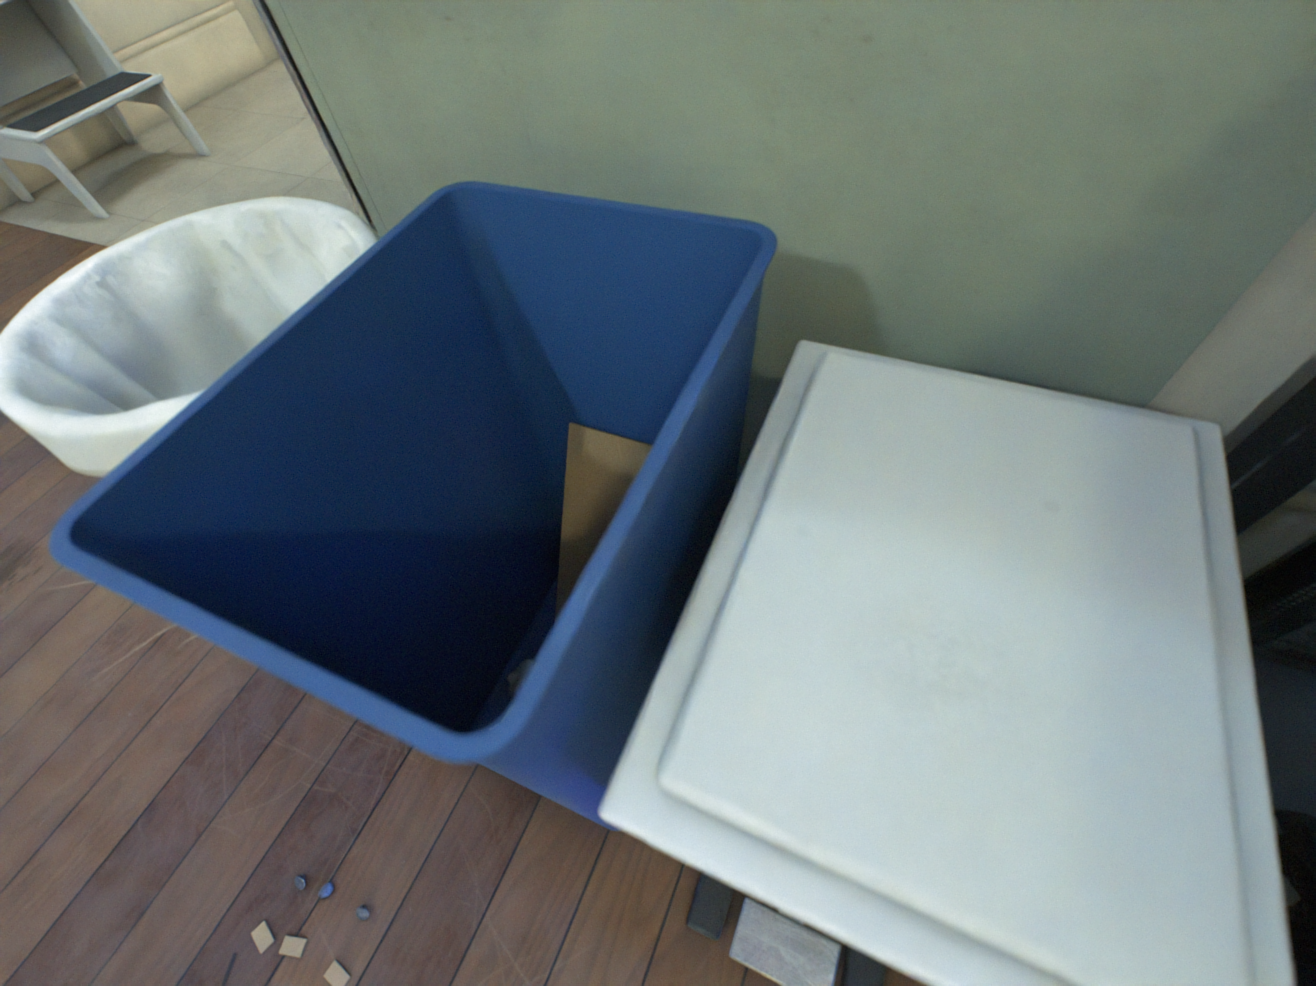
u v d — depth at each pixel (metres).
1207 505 0.324
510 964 0.571
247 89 2.055
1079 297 0.476
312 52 0.590
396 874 0.623
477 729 0.700
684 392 0.301
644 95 0.492
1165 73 0.358
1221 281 0.428
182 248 0.548
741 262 0.405
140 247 0.529
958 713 0.260
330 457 0.418
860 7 0.392
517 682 0.698
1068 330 0.500
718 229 0.394
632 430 0.598
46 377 0.451
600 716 0.341
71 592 0.873
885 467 0.341
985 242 0.473
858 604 0.294
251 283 0.595
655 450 0.281
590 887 0.601
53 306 0.482
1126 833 0.229
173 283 0.551
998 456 0.339
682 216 0.399
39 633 0.837
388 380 0.447
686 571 0.461
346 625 0.474
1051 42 0.367
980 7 0.368
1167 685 0.259
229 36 2.051
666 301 0.457
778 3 0.408
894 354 0.587
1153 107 0.371
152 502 0.320
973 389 0.370
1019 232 0.457
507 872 0.616
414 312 0.453
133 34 1.830
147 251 0.533
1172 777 0.239
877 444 0.351
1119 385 0.519
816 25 0.409
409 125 0.611
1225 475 0.335
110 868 0.651
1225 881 0.218
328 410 0.406
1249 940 0.210
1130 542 0.300
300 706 0.740
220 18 2.018
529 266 0.488
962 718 0.259
